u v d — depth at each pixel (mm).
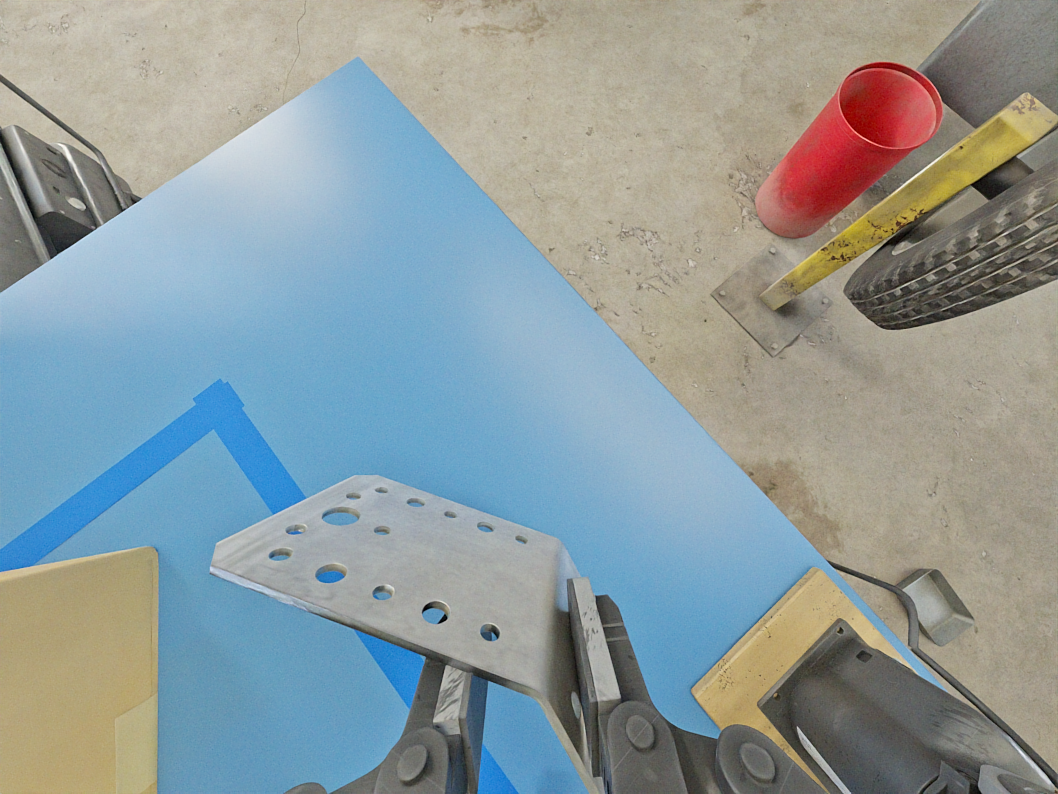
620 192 1356
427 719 69
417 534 112
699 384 1230
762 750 56
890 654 252
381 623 77
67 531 279
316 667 262
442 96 1433
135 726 244
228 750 253
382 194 327
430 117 1417
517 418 291
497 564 110
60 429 292
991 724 175
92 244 320
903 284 662
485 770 250
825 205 1140
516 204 1350
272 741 254
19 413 295
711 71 1444
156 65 1468
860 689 221
